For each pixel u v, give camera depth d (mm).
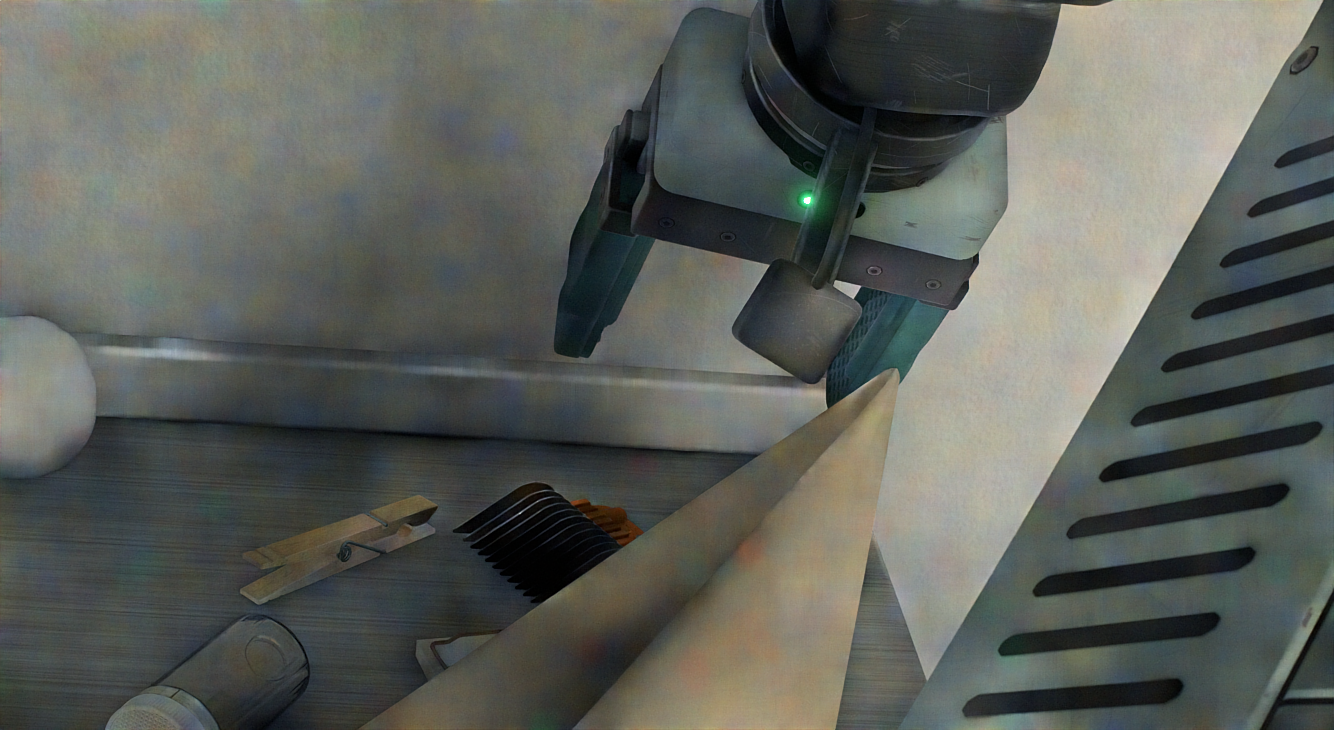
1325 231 244
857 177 633
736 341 989
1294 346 234
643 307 978
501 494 942
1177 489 233
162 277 951
